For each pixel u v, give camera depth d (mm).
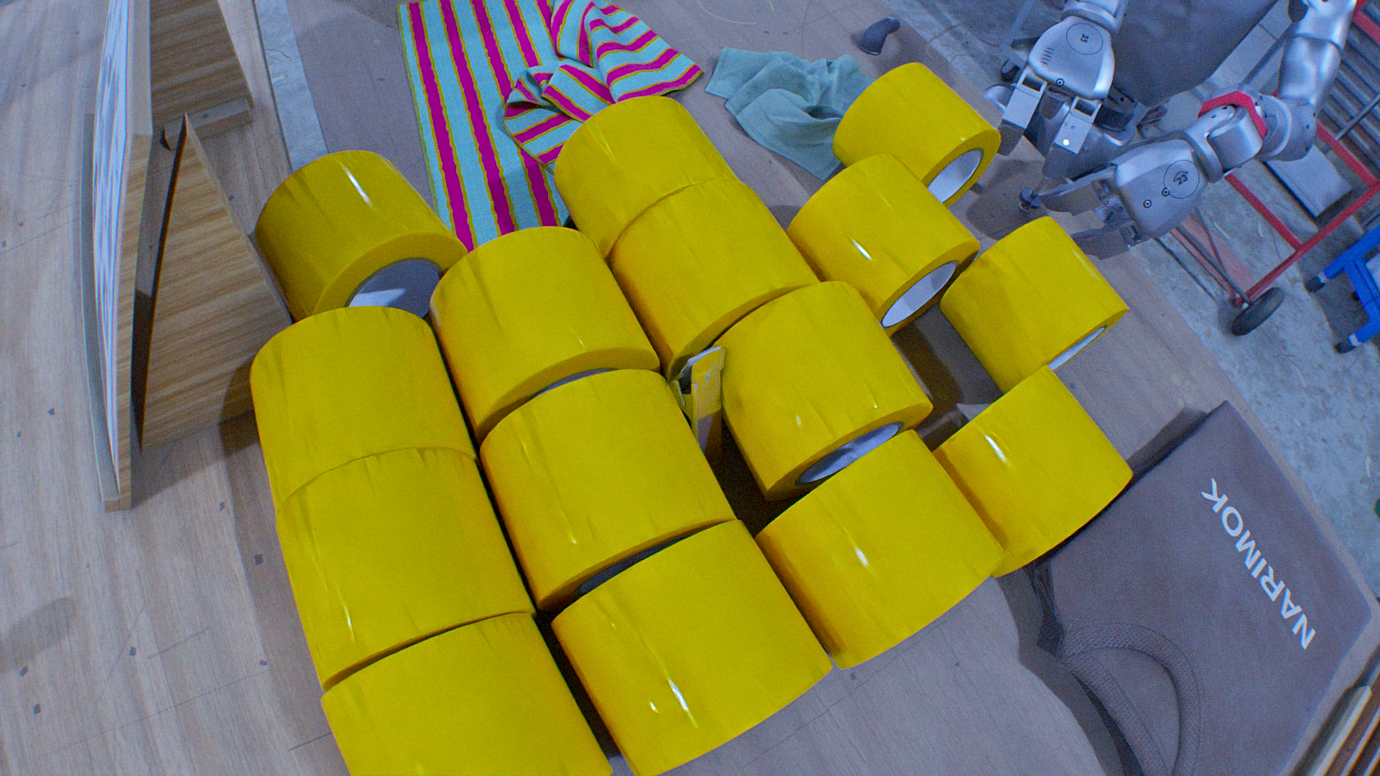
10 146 557
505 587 356
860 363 428
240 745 366
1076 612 470
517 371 396
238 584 416
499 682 315
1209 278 1948
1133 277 711
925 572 370
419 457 364
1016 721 455
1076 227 733
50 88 604
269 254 436
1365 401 1839
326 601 318
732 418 465
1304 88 590
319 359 370
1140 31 734
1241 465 561
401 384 383
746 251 457
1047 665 480
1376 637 533
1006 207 724
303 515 336
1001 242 524
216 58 558
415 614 315
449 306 431
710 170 493
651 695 327
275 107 644
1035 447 427
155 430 431
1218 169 534
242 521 437
